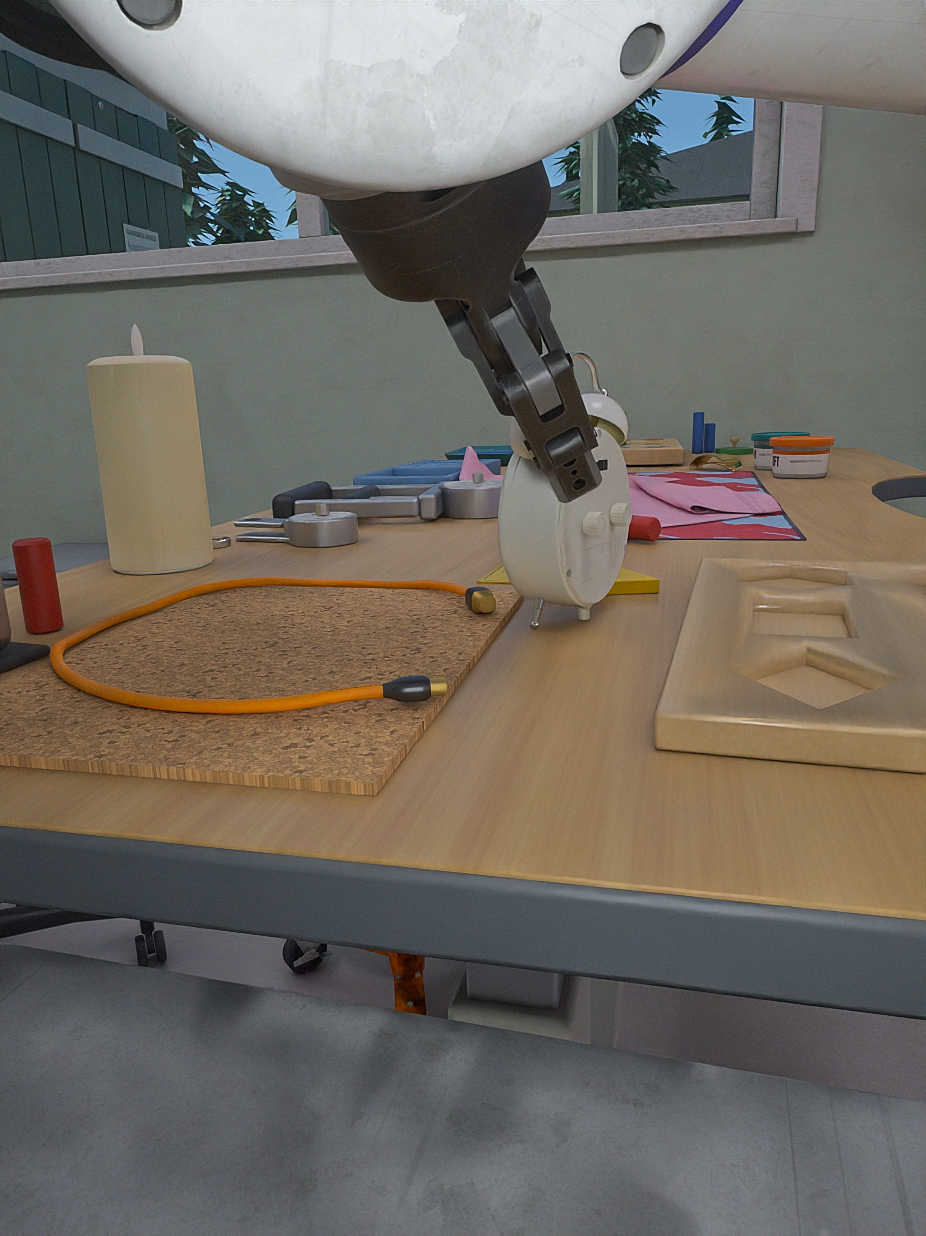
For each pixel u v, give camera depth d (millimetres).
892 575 477
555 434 332
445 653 397
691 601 436
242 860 240
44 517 2045
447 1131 195
